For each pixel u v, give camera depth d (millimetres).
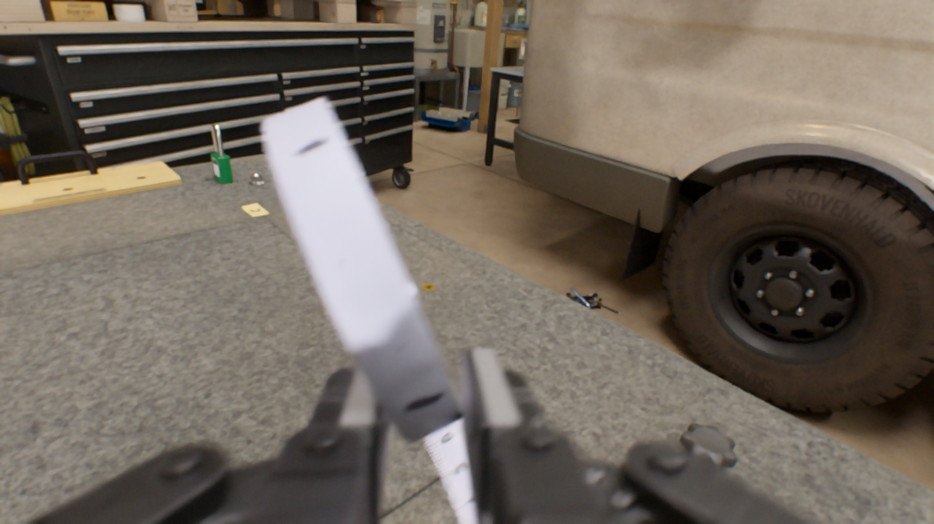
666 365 456
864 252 1254
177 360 410
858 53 1140
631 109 1598
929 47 1044
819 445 378
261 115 2085
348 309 78
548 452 73
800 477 351
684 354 1790
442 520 305
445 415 95
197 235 620
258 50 1988
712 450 339
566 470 69
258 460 328
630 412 400
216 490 64
